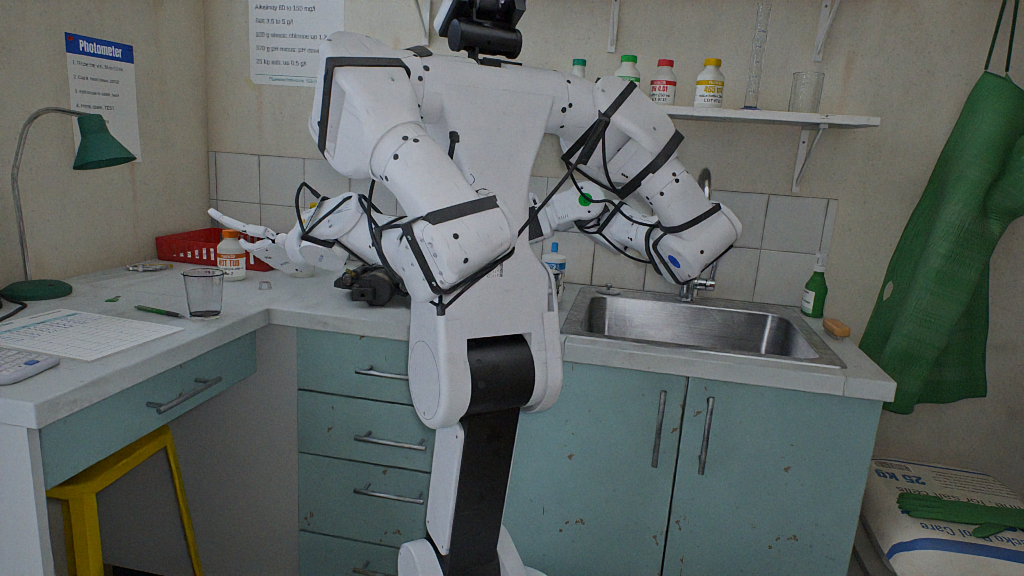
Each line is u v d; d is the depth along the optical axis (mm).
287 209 2037
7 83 1389
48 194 1514
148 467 1689
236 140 2028
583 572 1487
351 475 1551
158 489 1698
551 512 1470
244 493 1648
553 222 1439
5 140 1399
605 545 1462
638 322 1770
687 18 1708
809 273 1779
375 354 1470
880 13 1621
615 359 1323
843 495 1333
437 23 1042
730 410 1341
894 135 1673
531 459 1451
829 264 1770
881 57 1641
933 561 1341
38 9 1440
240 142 2027
